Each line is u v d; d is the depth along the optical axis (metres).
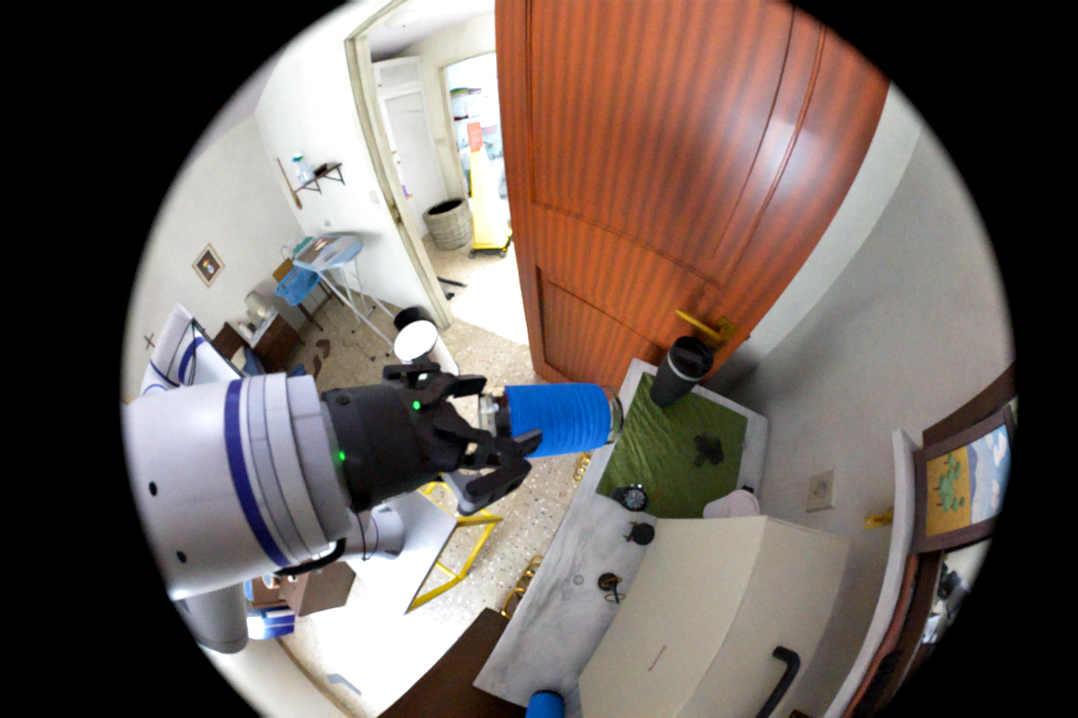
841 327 0.379
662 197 0.402
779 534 0.184
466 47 0.644
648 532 0.409
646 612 0.305
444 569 0.969
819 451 0.374
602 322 0.843
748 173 0.254
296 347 1.721
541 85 0.293
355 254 0.939
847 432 0.304
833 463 0.318
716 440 0.573
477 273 2.086
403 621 0.874
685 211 0.395
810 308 0.527
